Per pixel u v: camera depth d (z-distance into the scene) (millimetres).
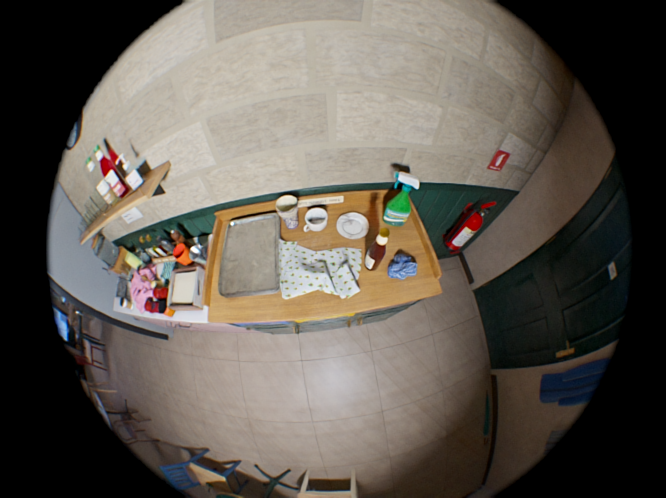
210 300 606
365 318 982
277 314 602
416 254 735
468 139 585
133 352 1000
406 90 420
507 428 564
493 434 691
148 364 1007
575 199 394
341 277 665
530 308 866
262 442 873
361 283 670
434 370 1282
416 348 1400
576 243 436
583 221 351
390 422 1049
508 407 729
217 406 1003
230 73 280
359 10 163
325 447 911
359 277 682
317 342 1430
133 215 554
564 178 450
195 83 254
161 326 1122
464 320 1507
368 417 1086
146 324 917
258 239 721
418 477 594
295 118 482
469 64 275
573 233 457
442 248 1603
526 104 323
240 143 509
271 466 708
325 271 645
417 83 391
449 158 689
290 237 761
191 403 939
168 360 1127
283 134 525
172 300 628
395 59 318
